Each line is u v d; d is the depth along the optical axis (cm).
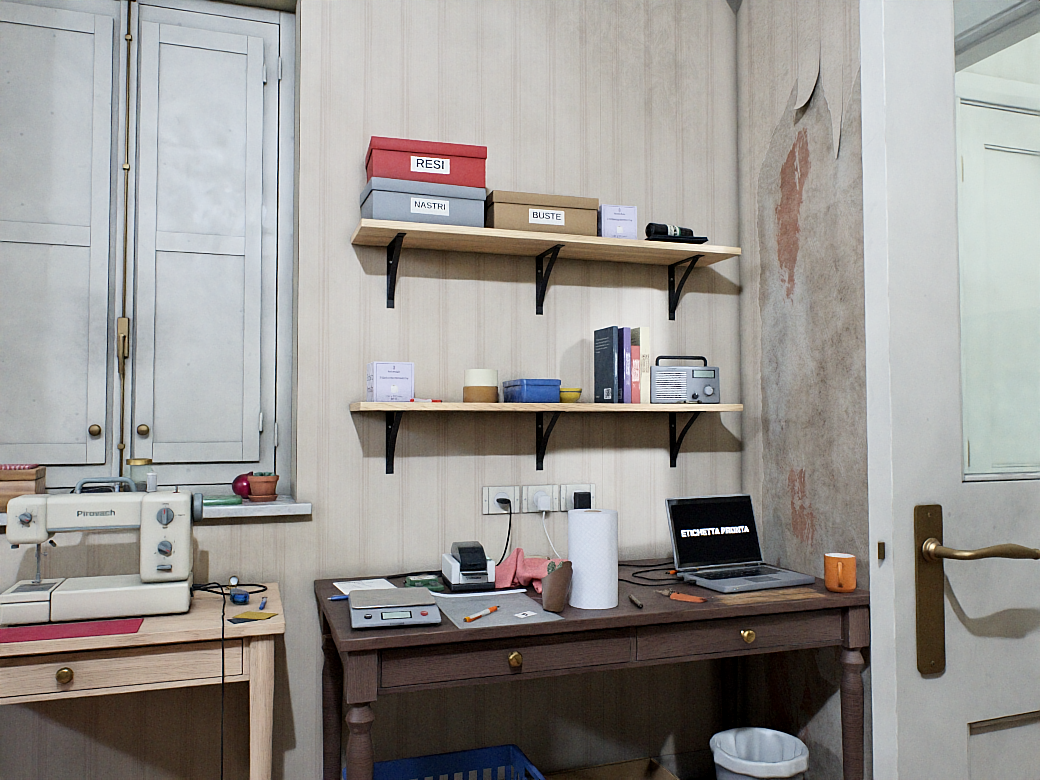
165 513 192.8
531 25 266.8
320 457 240.2
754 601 207.5
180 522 195.7
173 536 195.1
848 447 235.4
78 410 244.2
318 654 237.9
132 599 190.1
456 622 186.4
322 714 231.4
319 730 237.2
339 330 243.3
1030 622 106.8
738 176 289.8
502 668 186.8
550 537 262.3
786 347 262.9
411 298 250.7
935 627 100.5
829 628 215.9
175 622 187.0
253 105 263.1
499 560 256.6
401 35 252.7
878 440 101.5
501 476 257.8
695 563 239.5
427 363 251.5
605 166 273.5
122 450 246.8
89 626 182.9
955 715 101.6
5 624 181.9
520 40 265.4
